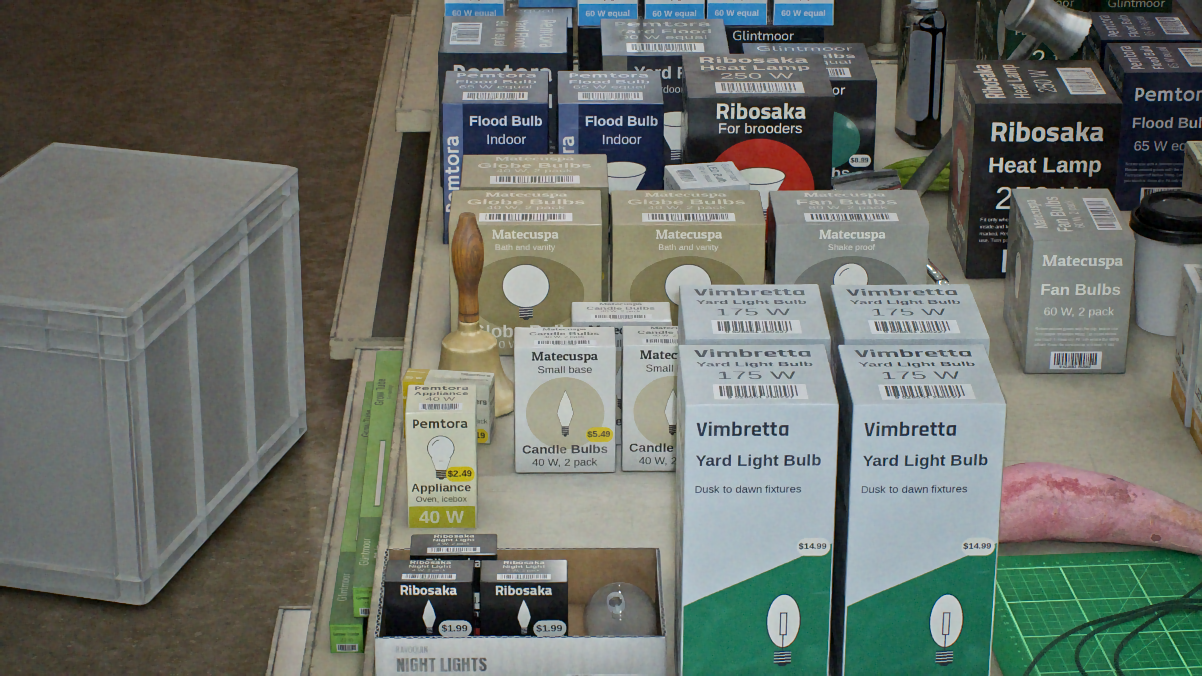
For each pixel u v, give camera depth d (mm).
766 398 1747
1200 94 2673
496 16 2830
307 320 4697
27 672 3607
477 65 2724
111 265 3758
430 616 1858
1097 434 2242
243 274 3976
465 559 1886
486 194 2405
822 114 2512
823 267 2355
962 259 2570
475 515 2079
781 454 1753
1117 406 2292
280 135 5581
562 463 2169
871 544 1776
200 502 3914
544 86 2618
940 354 1813
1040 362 2348
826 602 1793
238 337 3996
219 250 3886
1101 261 2314
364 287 4425
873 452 1752
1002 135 2500
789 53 2792
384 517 2094
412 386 2090
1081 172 2514
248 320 4001
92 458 3702
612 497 2134
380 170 4935
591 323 2181
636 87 2616
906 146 2892
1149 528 2037
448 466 2063
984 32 3066
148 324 3688
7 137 5564
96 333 3613
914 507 1767
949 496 1765
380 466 2853
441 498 2073
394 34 5697
